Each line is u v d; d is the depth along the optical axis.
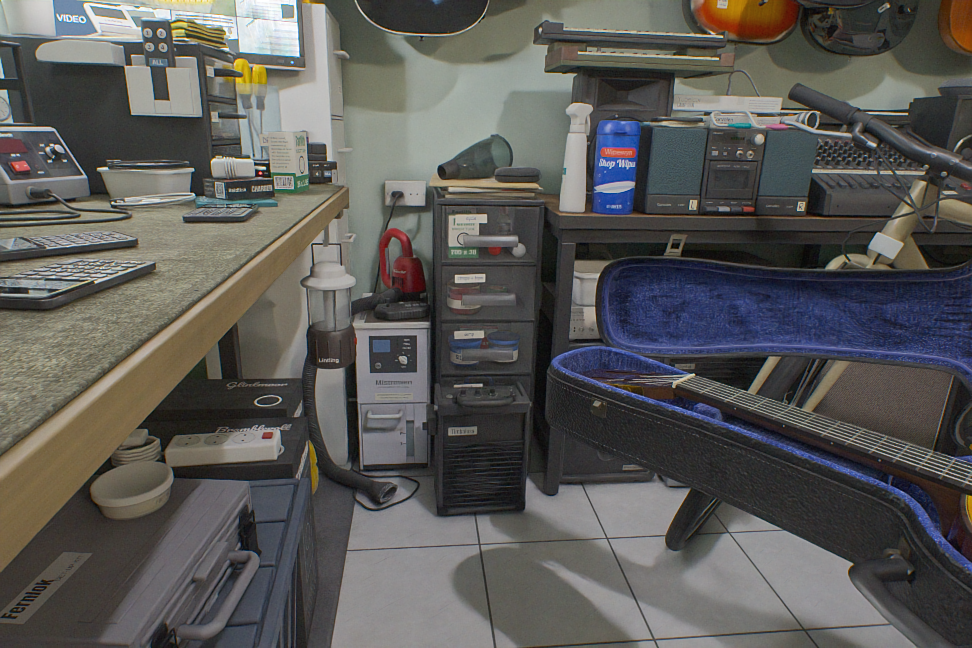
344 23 1.664
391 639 1.149
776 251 1.998
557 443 1.567
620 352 1.017
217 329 0.441
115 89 0.949
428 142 1.780
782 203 1.437
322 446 1.643
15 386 0.274
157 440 0.984
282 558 0.805
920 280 0.781
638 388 0.874
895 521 0.623
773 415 0.748
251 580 0.764
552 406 0.954
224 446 0.983
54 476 0.243
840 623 1.216
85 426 0.265
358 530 1.459
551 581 1.309
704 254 1.762
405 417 1.661
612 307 1.076
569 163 1.384
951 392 1.713
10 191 0.800
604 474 1.670
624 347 1.052
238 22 1.298
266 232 0.687
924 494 0.711
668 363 1.580
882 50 1.711
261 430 1.104
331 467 1.638
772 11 1.644
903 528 0.607
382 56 1.698
